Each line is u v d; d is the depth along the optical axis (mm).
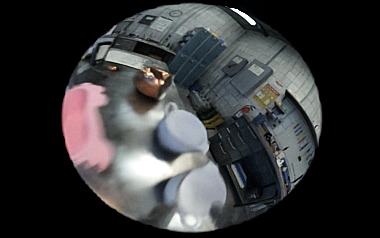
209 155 1470
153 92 222
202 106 2096
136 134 169
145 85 209
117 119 161
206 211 85
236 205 838
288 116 1085
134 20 744
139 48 1569
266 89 1429
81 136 80
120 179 94
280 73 1169
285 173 629
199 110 2196
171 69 2046
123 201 65
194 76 2433
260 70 1381
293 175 669
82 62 127
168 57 1784
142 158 145
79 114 92
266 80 1428
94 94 96
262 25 749
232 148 1204
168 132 143
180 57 1830
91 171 65
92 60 151
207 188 141
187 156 206
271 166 745
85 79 134
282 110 1066
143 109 223
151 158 155
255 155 1436
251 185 1176
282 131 1143
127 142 147
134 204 72
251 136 1040
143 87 213
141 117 204
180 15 1011
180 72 2198
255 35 1407
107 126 137
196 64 2113
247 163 1508
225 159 1243
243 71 1671
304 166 531
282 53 992
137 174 118
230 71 1916
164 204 54
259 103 1534
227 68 1984
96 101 94
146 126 197
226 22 1320
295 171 676
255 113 1589
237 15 895
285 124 1116
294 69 876
